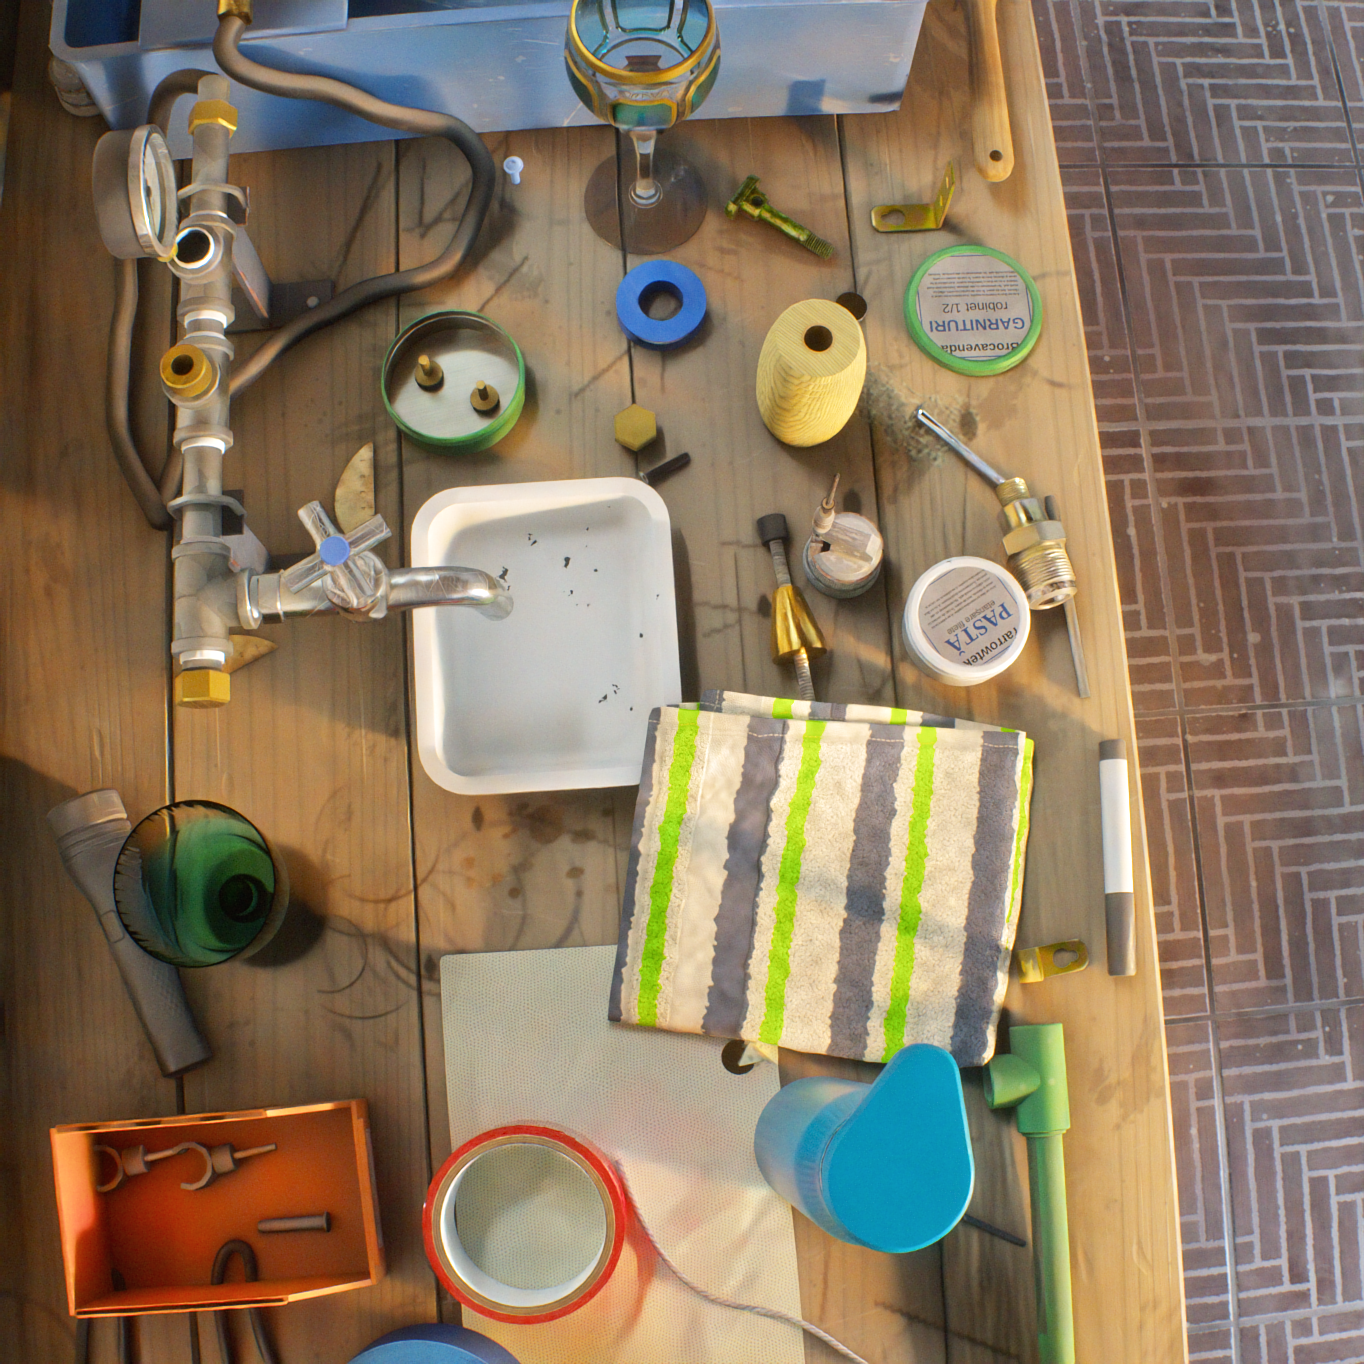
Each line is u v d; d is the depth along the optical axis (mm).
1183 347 1949
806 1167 724
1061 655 970
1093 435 997
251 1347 887
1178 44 2031
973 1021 906
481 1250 898
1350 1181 1767
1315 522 1911
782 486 987
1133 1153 917
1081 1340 896
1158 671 1873
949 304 1002
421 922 935
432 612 935
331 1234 898
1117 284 1963
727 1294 897
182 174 1024
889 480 989
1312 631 1886
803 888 925
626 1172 908
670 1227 903
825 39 943
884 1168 681
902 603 974
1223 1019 1800
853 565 944
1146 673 1873
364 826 944
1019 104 1039
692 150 1028
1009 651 934
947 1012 911
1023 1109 898
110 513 977
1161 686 1870
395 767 951
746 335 1004
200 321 832
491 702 957
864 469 990
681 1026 911
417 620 932
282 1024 922
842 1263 903
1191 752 1856
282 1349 887
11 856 935
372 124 1001
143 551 972
